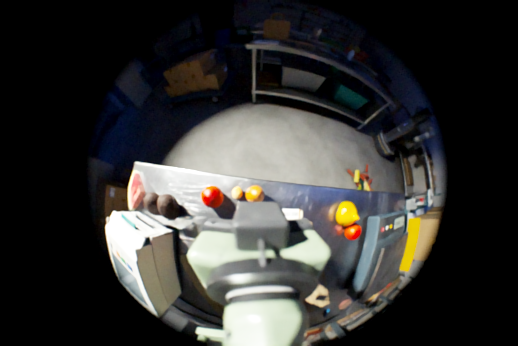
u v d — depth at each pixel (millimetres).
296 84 1067
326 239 273
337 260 255
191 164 1099
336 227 282
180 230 249
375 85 568
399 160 1430
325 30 1367
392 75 909
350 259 255
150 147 1105
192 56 667
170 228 238
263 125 1257
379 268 146
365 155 1299
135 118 1233
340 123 1384
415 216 316
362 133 1403
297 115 1333
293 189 301
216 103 1314
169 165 1074
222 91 1106
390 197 320
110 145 1014
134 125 1187
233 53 1163
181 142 1150
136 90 919
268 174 1130
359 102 994
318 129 1307
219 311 169
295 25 1551
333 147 1264
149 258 112
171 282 147
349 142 1315
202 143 1162
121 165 972
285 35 527
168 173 285
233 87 1414
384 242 205
